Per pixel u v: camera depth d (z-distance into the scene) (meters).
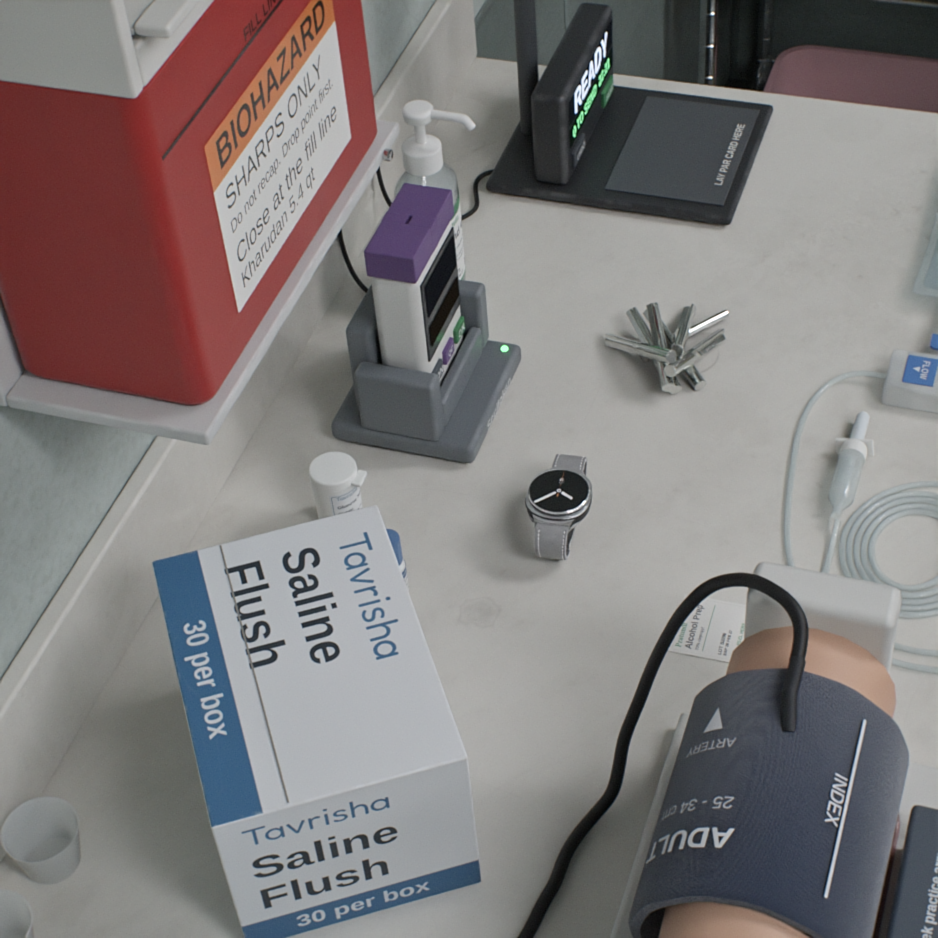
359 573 1.063
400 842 1.001
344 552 1.076
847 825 0.894
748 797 0.894
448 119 1.317
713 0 2.435
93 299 0.937
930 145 1.530
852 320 1.379
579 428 1.316
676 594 1.197
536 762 1.110
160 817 1.101
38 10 0.811
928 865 0.971
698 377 1.330
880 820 0.913
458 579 1.221
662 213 1.477
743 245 1.453
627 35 2.303
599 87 1.542
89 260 0.917
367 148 1.125
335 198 1.089
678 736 1.097
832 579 0.975
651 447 1.297
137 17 0.827
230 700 1.003
